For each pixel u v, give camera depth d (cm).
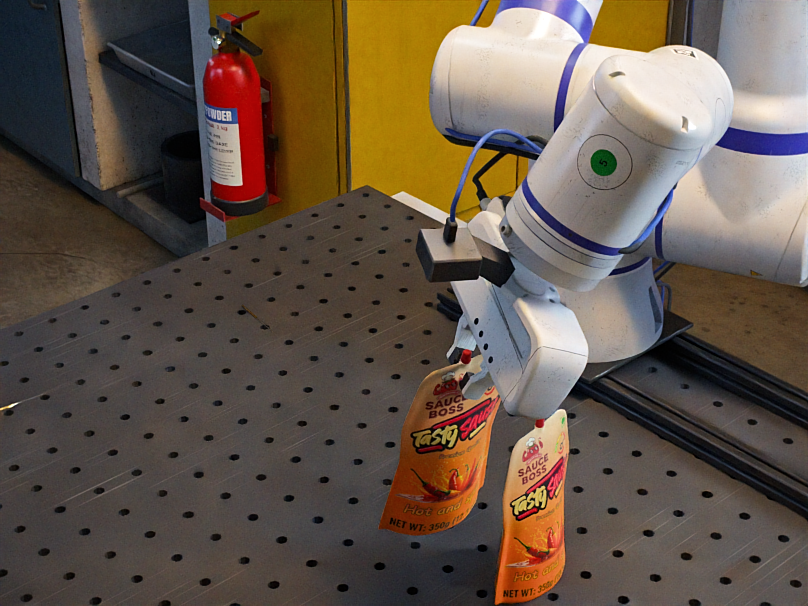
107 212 379.7
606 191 113.0
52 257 359.7
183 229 356.6
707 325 330.9
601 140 111.8
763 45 160.3
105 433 177.4
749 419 179.0
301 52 273.6
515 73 126.3
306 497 166.7
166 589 153.8
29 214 379.1
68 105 370.0
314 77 273.0
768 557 157.5
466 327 128.4
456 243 118.5
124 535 161.3
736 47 162.4
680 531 161.2
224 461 172.5
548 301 122.8
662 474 169.9
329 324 198.3
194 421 179.4
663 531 161.2
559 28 129.3
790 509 164.3
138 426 178.6
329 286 206.9
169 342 194.7
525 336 119.5
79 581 155.0
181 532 161.7
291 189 292.6
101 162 370.5
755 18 159.6
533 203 116.5
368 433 177.1
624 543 159.6
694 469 170.6
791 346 323.2
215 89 277.1
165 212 364.3
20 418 180.2
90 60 357.0
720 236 169.2
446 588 153.7
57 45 361.7
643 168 111.8
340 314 200.4
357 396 183.7
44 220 376.2
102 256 359.9
